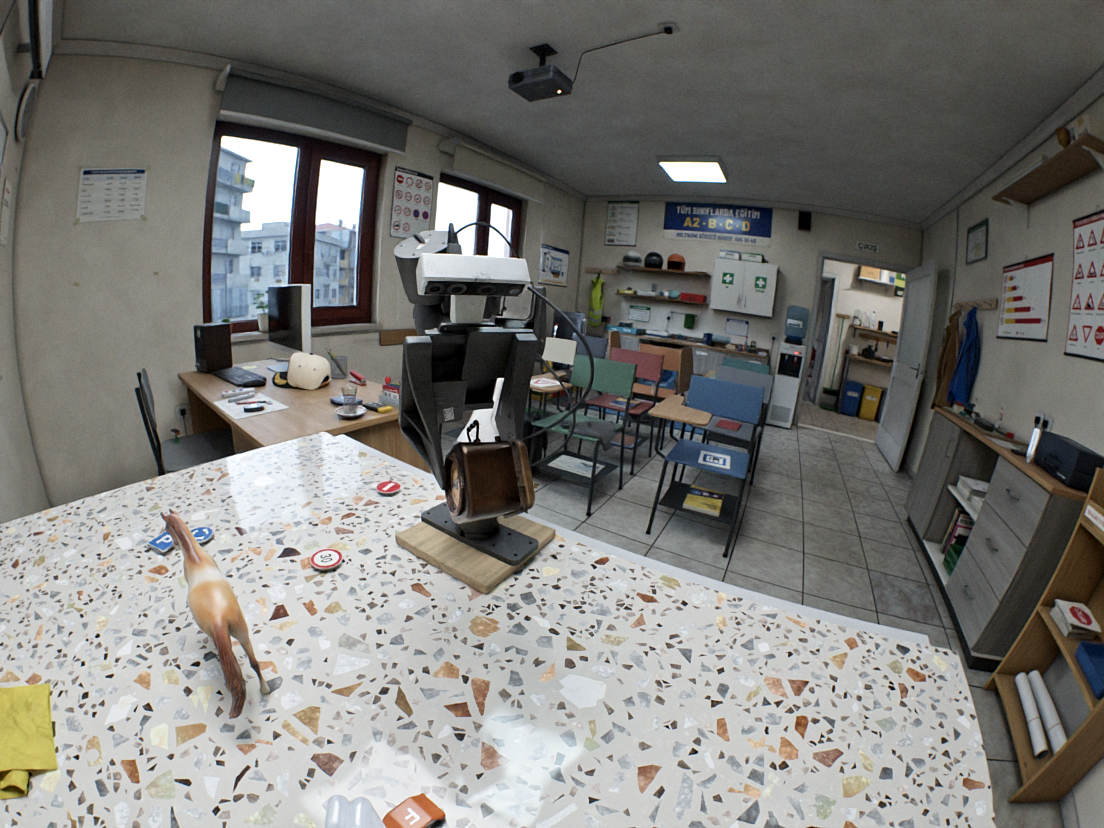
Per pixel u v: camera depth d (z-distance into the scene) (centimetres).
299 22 136.8
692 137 288.0
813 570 177.1
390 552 59.6
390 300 324.2
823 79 154.5
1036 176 90.4
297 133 221.1
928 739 24.0
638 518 228.2
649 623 49.1
